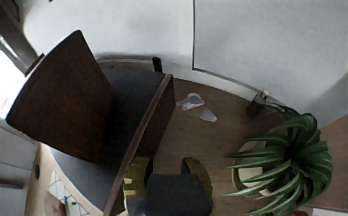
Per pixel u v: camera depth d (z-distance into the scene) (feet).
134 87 0.653
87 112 0.395
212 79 1.016
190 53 0.865
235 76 0.911
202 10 0.511
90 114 0.416
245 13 0.376
